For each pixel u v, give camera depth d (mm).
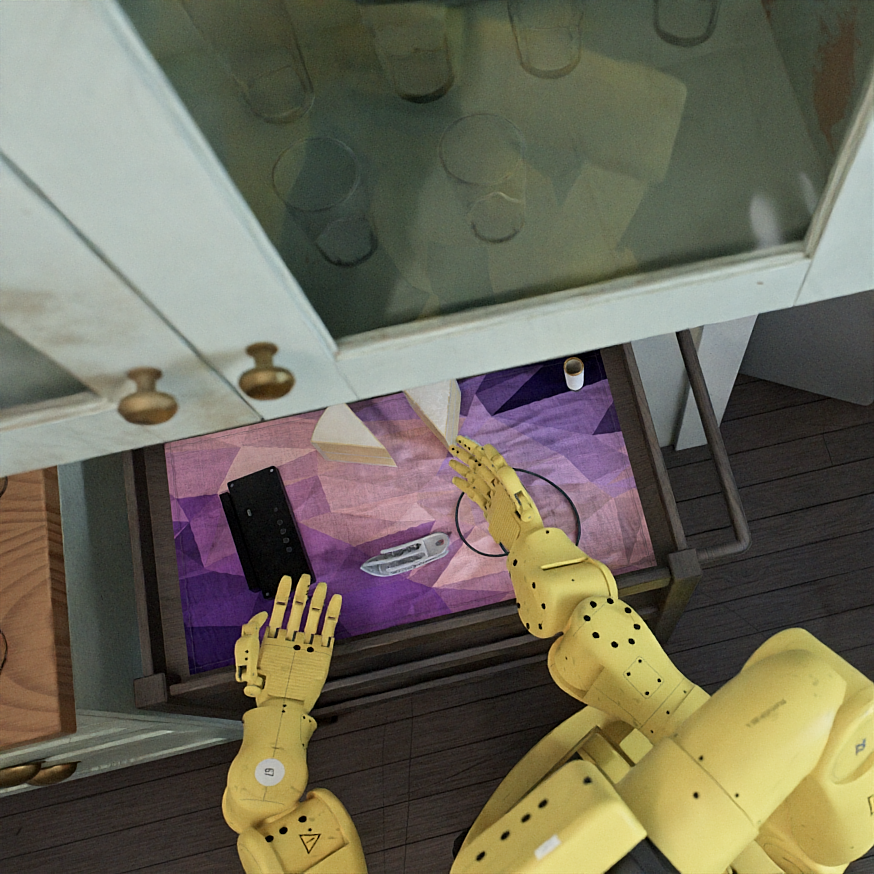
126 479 1286
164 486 1325
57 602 1179
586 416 1363
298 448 1343
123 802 1950
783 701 718
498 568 1294
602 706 1021
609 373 1384
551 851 616
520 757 1985
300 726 1014
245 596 1279
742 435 2207
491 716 2010
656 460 1303
